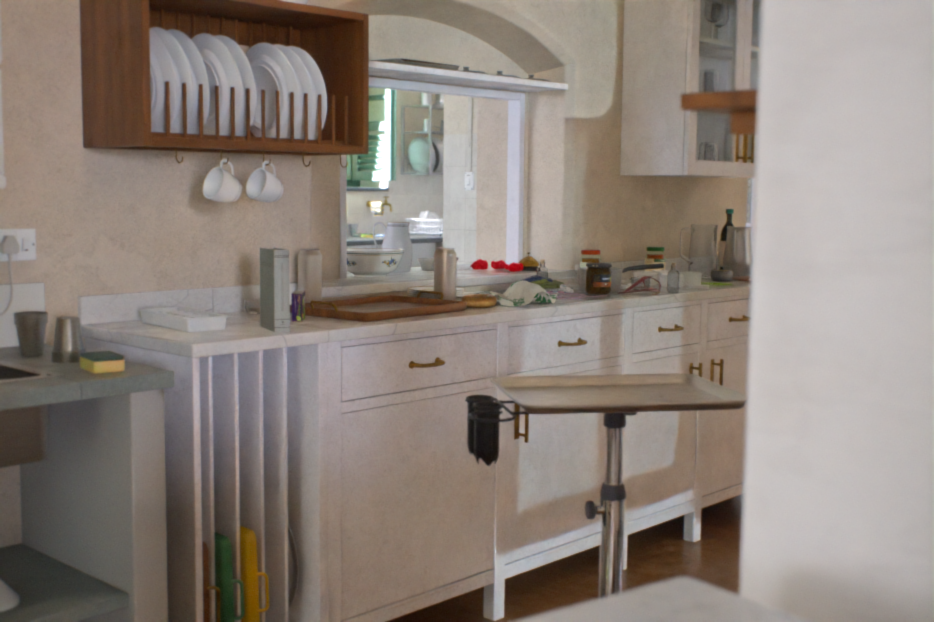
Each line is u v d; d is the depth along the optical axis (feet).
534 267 13.650
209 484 8.610
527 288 11.233
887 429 3.688
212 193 9.104
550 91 13.808
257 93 9.827
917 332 3.600
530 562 11.225
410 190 30.130
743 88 14.529
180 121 8.969
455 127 17.832
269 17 9.838
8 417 7.342
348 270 12.433
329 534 9.305
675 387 7.996
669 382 8.157
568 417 11.503
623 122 14.340
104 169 9.324
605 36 13.990
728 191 16.346
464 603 11.360
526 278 12.522
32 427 7.464
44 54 8.881
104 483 8.047
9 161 8.748
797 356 3.887
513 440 10.911
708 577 12.201
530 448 11.105
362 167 29.758
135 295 9.550
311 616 9.352
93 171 9.255
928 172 3.542
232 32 10.048
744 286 13.695
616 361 12.001
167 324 9.054
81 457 8.249
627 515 12.374
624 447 12.232
